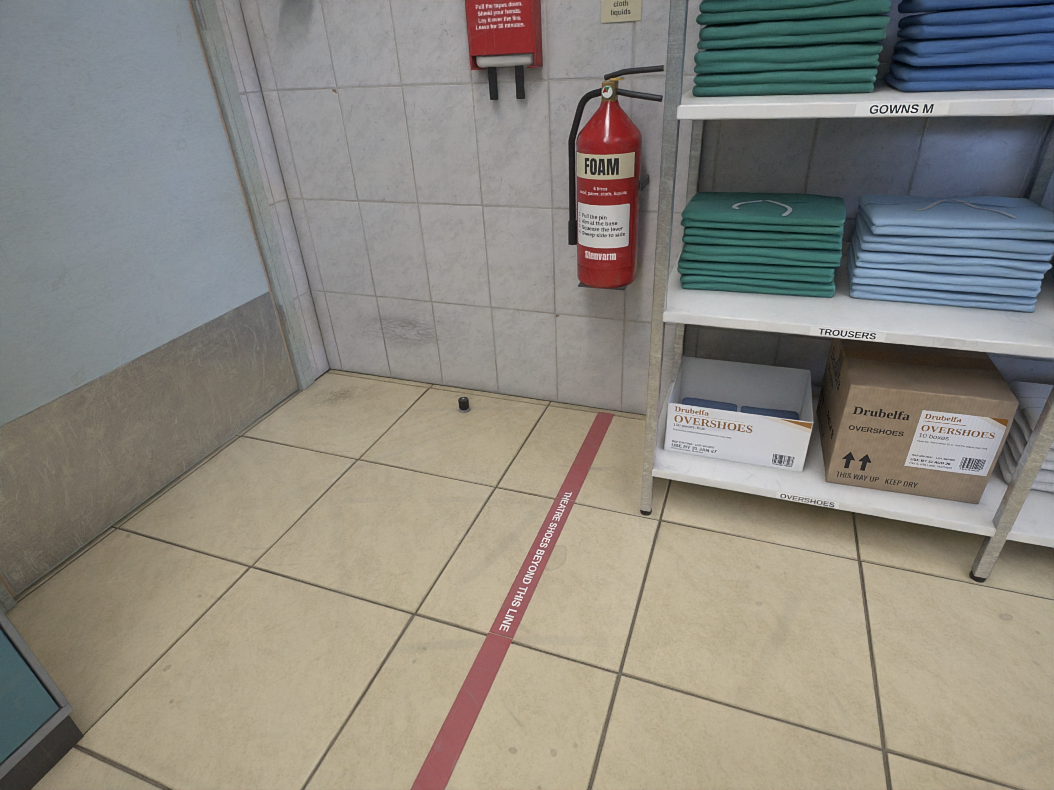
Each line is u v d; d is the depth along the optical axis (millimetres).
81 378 1363
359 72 1593
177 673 1121
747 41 1015
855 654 1085
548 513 1449
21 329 1237
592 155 1332
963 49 917
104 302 1388
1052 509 1180
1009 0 872
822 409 1432
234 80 1617
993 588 1195
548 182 1562
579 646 1128
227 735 1013
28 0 1170
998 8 885
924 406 1137
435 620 1201
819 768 921
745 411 1511
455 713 1026
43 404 1296
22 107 1185
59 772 974
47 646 1189
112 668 1138
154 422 1549
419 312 1913
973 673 1042
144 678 1116
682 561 1297
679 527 1387
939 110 865
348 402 1961
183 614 1241
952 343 1010
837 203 1178
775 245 1156
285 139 1773
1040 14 869
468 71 1495
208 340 1671
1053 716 972
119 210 1392
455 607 1221
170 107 1474
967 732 957
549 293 1719
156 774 964
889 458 1209
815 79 1003
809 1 959
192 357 1630
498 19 1371
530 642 1141
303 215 1885
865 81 986
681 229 1503
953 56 921
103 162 1344
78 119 1283
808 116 924
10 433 1243
